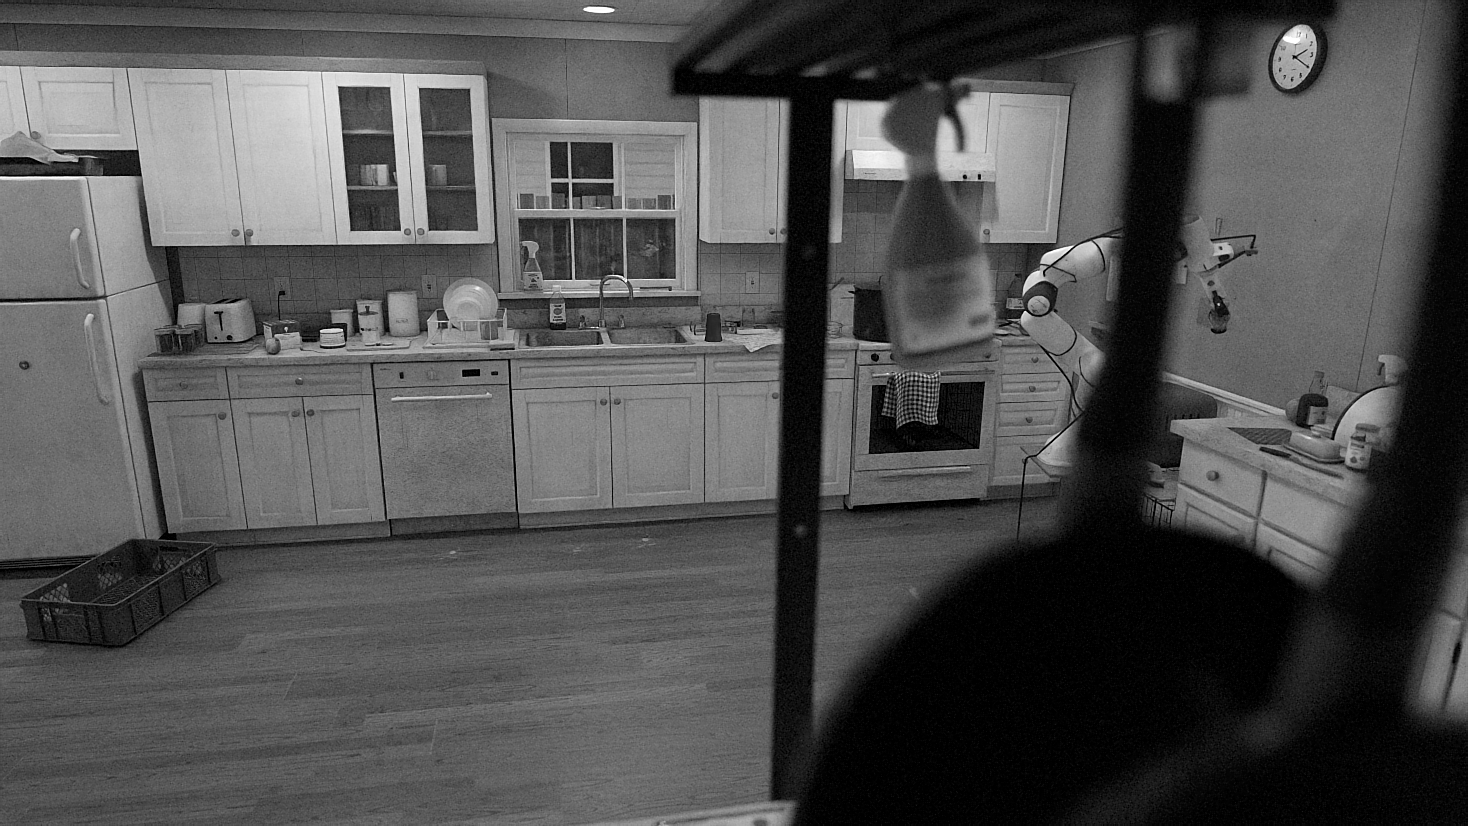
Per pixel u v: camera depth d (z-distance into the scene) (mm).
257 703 2997
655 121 4654
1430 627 247
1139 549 409
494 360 4204
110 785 2574
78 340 3669
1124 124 328
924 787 417
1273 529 2737
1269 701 440
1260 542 2776
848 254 5034
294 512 4206
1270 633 427
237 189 4068
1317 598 248
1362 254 3067
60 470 3782
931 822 421
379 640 3420
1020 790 428
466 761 2722
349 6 4048
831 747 394
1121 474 365
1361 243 3068
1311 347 3297
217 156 4023
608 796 2579
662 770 2696
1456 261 213
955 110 888
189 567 4019
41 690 3039
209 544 3854
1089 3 457
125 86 3873
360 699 3033
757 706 3032
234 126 4000
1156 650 433
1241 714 446
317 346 4229
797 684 1119
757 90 913
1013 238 4883
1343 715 252
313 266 4496
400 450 4226
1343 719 252
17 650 3290
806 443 1039
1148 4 315
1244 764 241
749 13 590
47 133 3863
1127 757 438
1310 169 3263
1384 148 2963
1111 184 4440
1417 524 230
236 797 2540
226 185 4055
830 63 927
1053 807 433
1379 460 234
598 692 3101
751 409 4524
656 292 4837
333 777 2636
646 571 4056
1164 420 361
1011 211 4842
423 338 4462
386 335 4533
